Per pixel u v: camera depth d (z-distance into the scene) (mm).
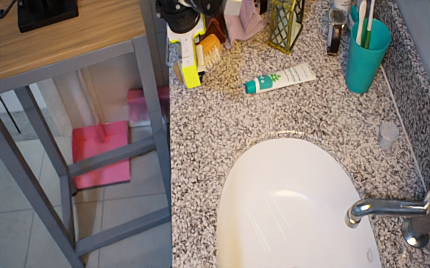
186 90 895
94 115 1778
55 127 1956
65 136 1921
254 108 862
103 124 1858
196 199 765
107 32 965
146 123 1924
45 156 1879
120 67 1677
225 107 867
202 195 768
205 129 842
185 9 630
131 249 1641
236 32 934
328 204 882
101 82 1724
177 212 754
